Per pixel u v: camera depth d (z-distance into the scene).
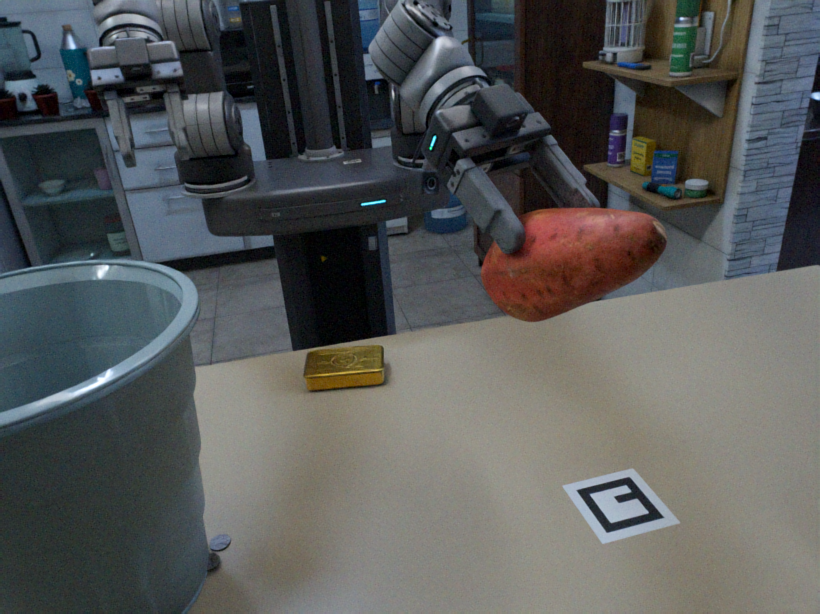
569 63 2.300
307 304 1.461
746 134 1.763
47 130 2.971
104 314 0.727
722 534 0.721
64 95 3.344
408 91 0.592
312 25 1.171
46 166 3.438
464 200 0.541
